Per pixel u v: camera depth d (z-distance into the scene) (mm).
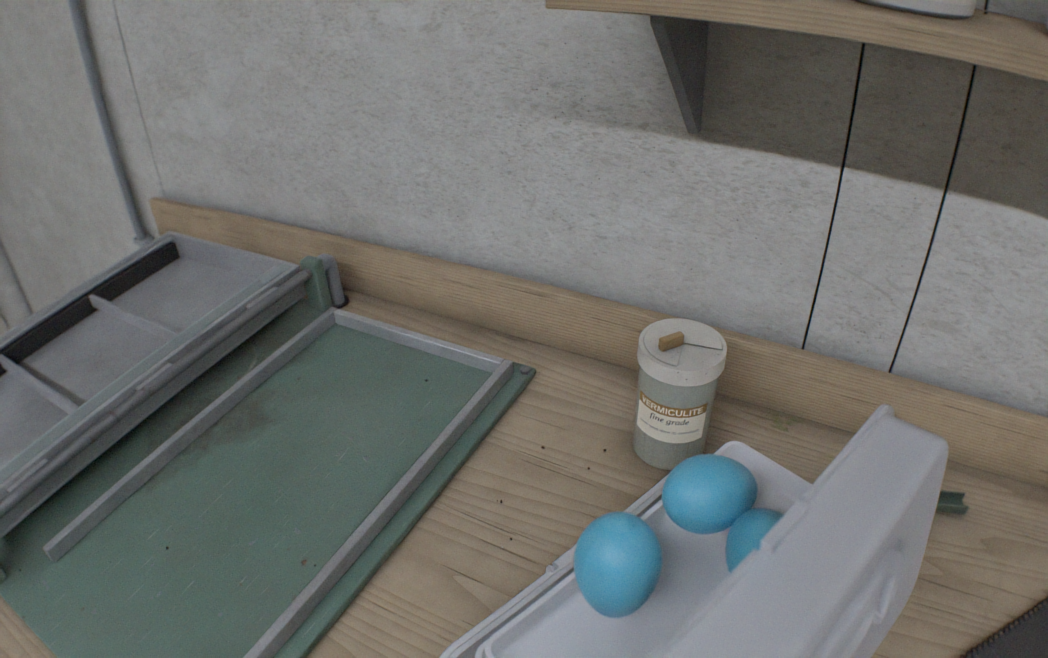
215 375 908
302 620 590
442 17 773
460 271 949
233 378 901
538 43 734
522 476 751
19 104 1423
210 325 862
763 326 790
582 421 819
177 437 775
